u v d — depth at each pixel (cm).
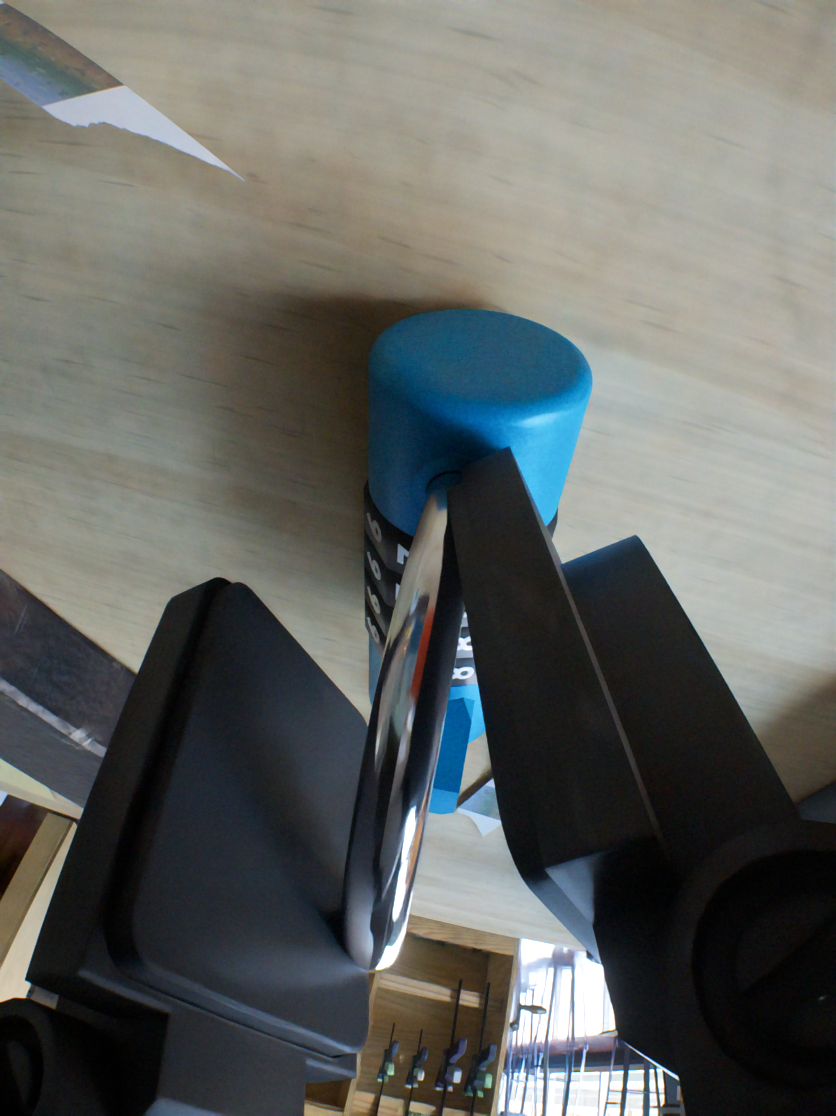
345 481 9.9
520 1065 710.2
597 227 6.6
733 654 11.3
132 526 11.7
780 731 12.8
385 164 6.6
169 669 5.1
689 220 6.4
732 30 5.1
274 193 7.0
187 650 5.4
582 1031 457.7
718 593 10.2
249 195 7.0
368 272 7.5
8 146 6.9
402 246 7.2
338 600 12.2
